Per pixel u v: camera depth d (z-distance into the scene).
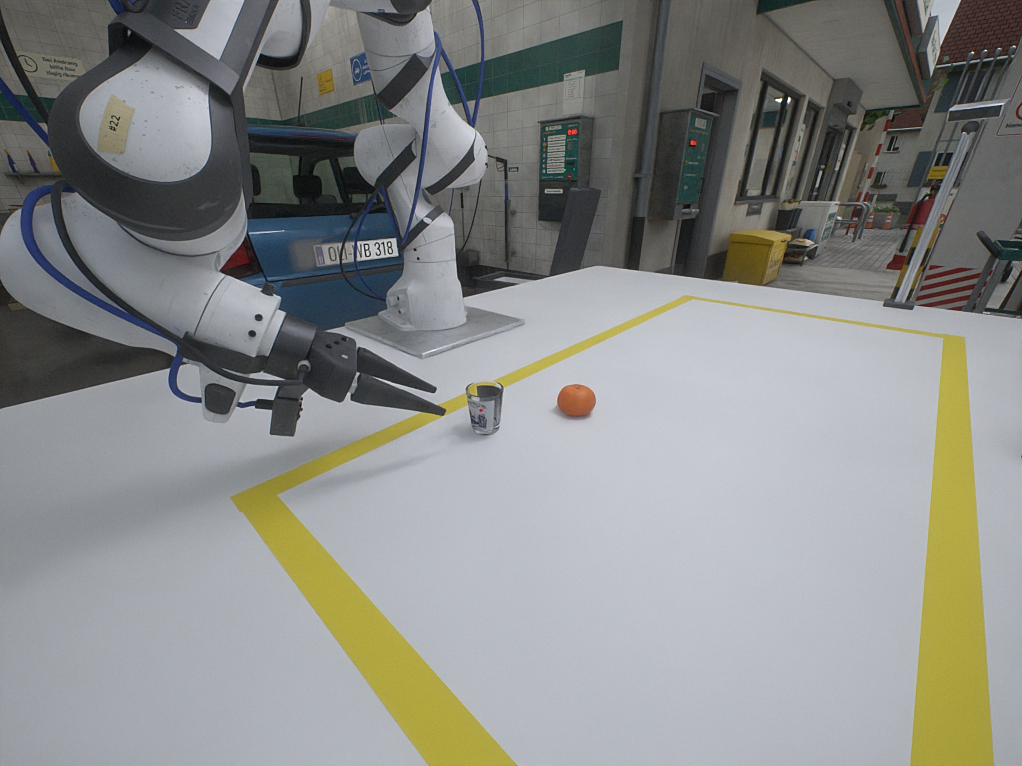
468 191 4.694
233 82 0.293
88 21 5.479
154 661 0.276
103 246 0.316
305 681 0.265
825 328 0.920
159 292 0.329
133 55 0.264
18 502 0.419
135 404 0.611
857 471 0.457
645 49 3.024
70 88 0.252
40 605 0.314
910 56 5.658
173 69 0.272
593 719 0.245
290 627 0.297
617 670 0.270
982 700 0.252
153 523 0.391
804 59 5.555
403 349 0.803
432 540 0.370
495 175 4.348
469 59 4.117
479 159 0.777
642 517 0.395
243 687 0.262
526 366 0.732
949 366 0.721
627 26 3.043
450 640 0.288
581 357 0.770
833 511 0.400
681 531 0.378
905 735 0.237
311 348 0.395
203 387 0.371
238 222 0.354
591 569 0.341
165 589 0.326
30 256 0.294
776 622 0.299
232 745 0.234
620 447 0.502
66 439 0.525
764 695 0.256
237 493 0.430
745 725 0.242
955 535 0.372
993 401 0.603
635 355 0.778
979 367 0.717
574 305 1.114
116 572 0.341
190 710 0.250
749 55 4.304
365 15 0.569
